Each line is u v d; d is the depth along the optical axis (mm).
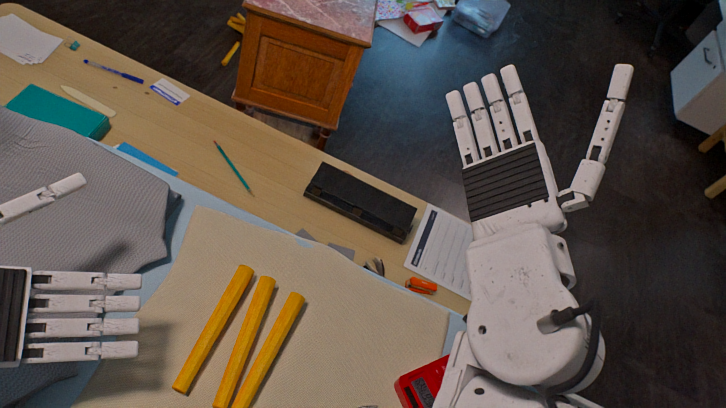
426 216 1340
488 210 468
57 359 429
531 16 3063
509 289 386
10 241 537
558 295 364
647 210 2341
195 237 620
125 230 583
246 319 565
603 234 2166
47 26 1338
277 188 1256
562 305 360
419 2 2769
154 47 2032
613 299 1976
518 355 363
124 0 2134
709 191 2508
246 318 566
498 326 380
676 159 2645
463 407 391
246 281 589
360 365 589
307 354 578
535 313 368
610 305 1954
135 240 580
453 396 398
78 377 500
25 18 1332
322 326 602
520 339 367
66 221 569
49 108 1151
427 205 1364
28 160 581
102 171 586
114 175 587
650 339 1916
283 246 647
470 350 407
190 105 1326
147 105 1285
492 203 469
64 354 433
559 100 2642
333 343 594
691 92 2690
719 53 2625
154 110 1283
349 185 1250
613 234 2185
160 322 551
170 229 617
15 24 1307
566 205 438
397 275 1213
